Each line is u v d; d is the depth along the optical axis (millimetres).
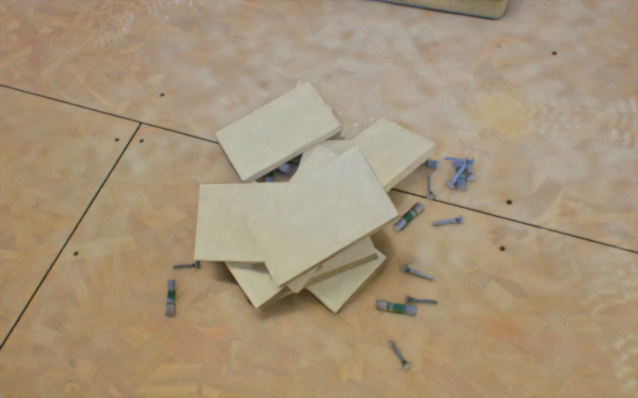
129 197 1027
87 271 972
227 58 1141
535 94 993
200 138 1067
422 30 1096
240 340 876
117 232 998
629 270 835
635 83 972
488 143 964
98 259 980
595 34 1029
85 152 1089
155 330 905
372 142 923
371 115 1027
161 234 983
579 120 957
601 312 814
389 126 943
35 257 1001
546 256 862
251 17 1182
